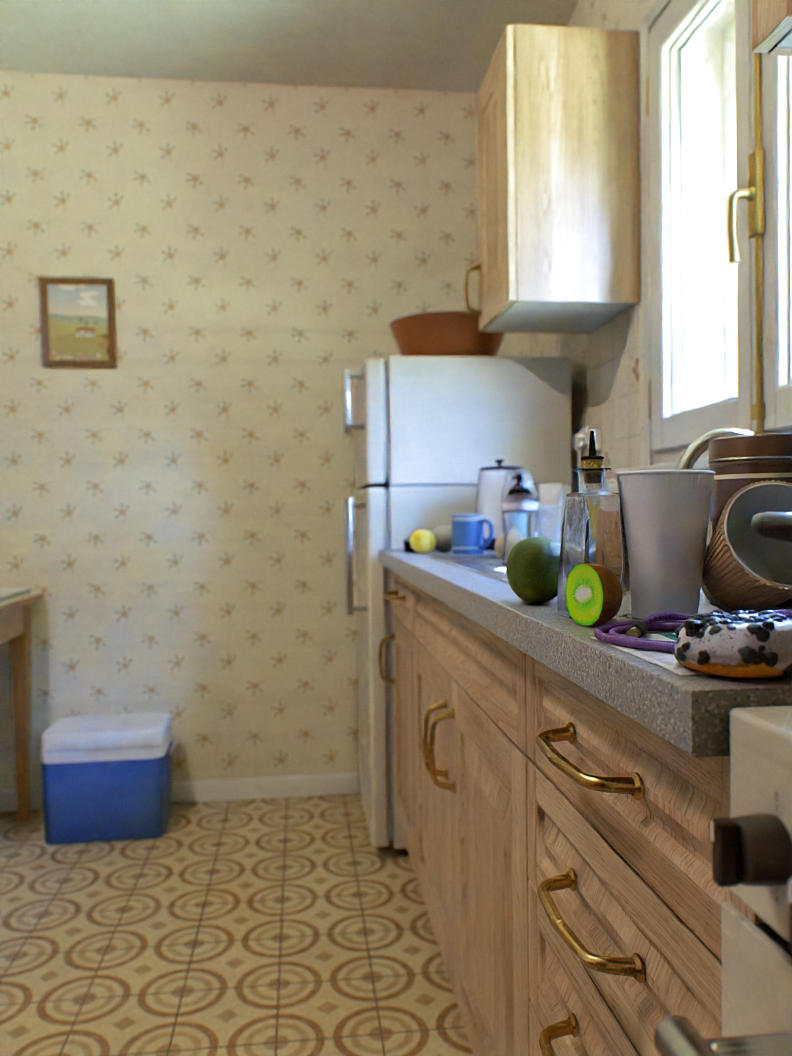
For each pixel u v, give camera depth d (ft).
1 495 9.420
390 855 8.128
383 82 9.673
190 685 9.690
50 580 9.495
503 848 3.632
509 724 3.481
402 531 7.953
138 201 9.533
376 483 7.934
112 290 9.425
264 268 9.704
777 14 2.935
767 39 3.019
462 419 7.999
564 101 6.719
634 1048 2.208
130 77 9.493
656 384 6.421
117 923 6.839
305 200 9.743
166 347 9.595
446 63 9.280
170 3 8.130
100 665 9.573
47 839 8.492
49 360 9.424
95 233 9.486
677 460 6.221
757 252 4.937
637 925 2.233
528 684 3.177
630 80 6.777
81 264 9.475
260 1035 5.346
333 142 9.768
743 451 2.772
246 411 9.708
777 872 1.332
